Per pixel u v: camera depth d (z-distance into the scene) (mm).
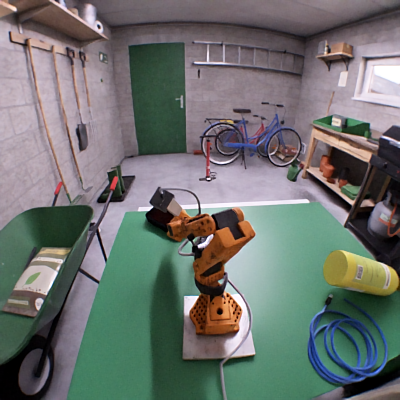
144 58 2661
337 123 2110
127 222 644
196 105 3212
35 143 1163
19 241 847
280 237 581
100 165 2450
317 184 2574
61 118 1479
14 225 845
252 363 282
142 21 2262
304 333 320
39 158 1223
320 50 2326
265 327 341
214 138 3588
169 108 3192
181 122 3359
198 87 3038
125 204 2064
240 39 2614
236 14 2085
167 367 277
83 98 1853
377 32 1322
